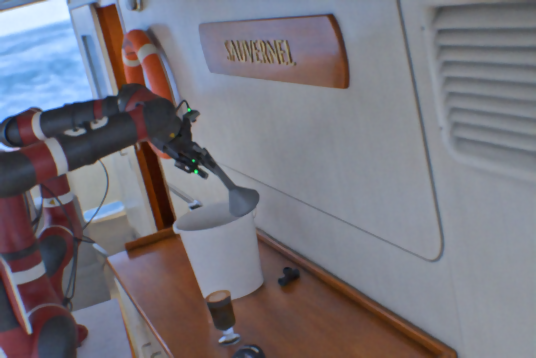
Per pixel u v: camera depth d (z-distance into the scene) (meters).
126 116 1.807
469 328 1.710
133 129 1.808
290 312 2.292
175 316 2.456
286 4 2.083
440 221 1.688
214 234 2.402
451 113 1.463
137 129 1.818
